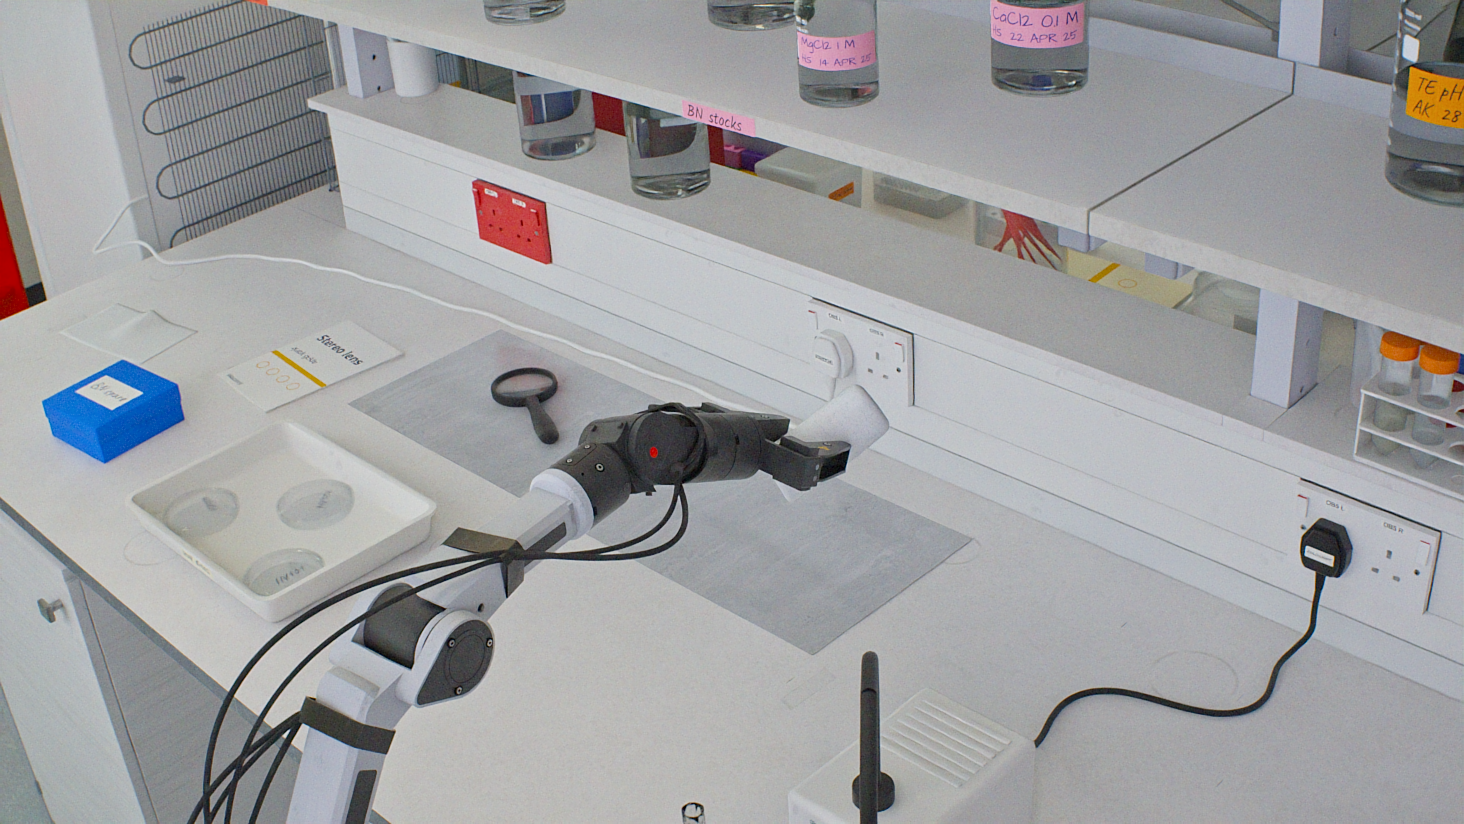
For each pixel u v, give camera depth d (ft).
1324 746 4.868
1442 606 4.898
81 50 8.453
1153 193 4.096
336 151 8.533
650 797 4.938
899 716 4.641
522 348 7.436
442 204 8.007
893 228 6.452
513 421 6.891
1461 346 3.433
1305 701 5.051
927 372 6.129
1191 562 5.570
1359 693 5.056
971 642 5.451
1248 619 5.426
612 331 7.422
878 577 5.791
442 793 5.009
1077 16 4.614
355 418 7.017
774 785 4.944
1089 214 4.045
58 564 6.700
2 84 9.512
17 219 14.755
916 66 5.011
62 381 7.523
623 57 5.274
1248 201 4.023
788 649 5.495
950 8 5.424
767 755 5.060
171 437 6.996
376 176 8.344
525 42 5.492
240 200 9.118
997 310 5.811
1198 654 5.296
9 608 7.618
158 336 7.838
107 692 7.005
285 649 5.676
